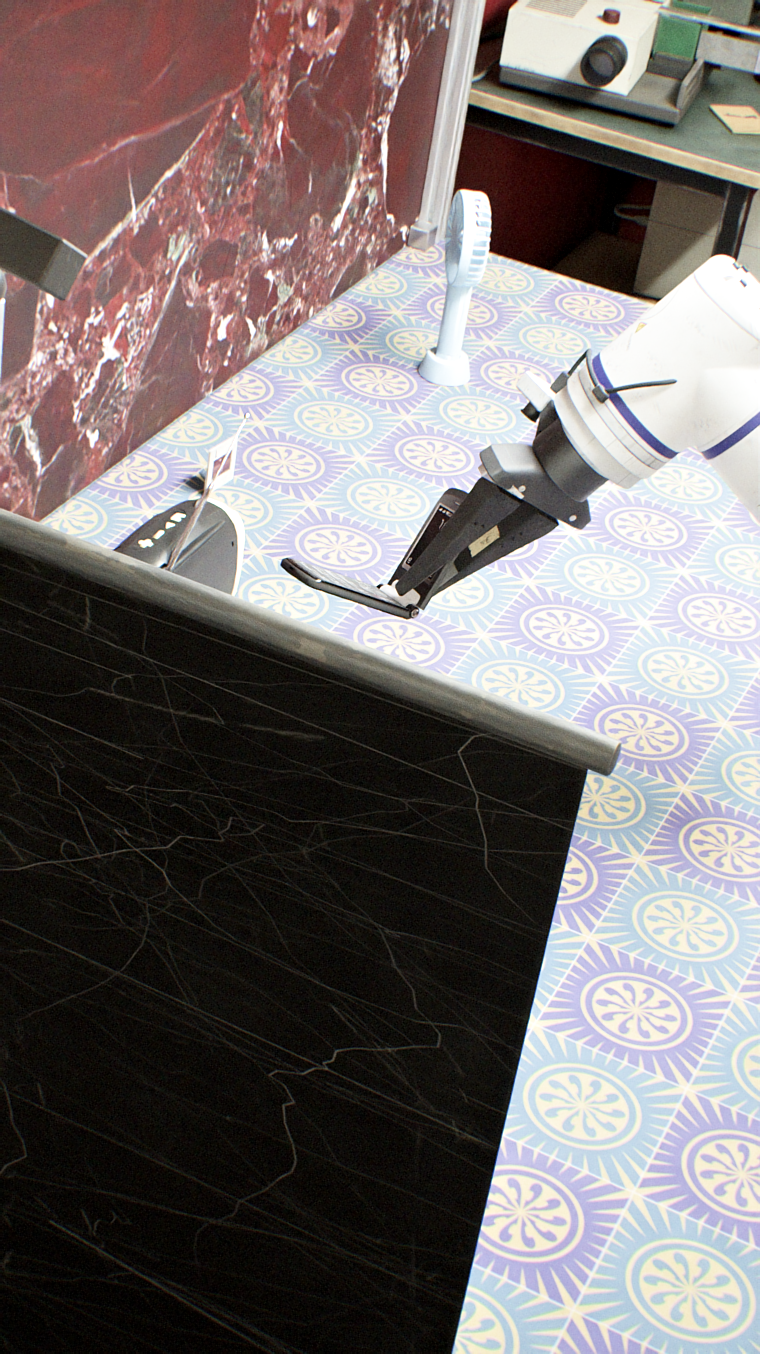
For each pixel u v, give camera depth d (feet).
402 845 3.366
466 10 9.262
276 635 3.264
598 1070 5.635
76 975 3.777
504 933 3.360
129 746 3.503
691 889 6.291
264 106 7.919
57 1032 3.857
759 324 5.674
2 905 3.776
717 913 6.219
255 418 8.220
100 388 7.488
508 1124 5.435
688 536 7.951
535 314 9.313
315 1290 3.873
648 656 7.262
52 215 6.807
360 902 3.449
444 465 8.130
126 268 7.367
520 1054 3.451
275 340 8.727
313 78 8.222
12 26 6.258
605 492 8.133
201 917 3.601
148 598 3.333
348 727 3.310
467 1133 3.568
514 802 3.246
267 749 3.392
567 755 3.145
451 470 8.107
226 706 3.388
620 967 5.971
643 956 6.022
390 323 9.046
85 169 6.898
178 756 3.471
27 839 3.684
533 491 5.992
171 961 3.671
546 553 7.713
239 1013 3.660
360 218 9.110
